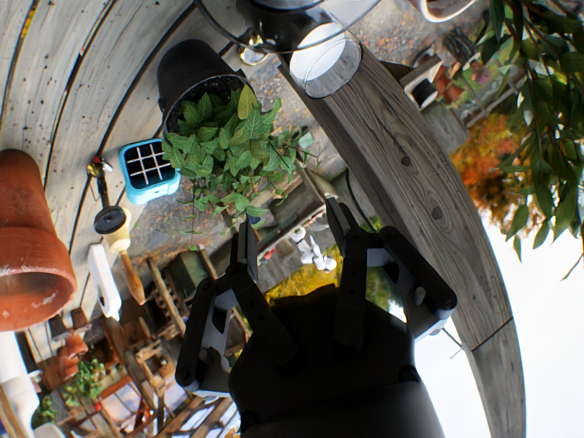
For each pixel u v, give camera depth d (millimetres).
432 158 239
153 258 2591
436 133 5454
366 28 1411
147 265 2726
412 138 245
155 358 3335
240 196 181
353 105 264
